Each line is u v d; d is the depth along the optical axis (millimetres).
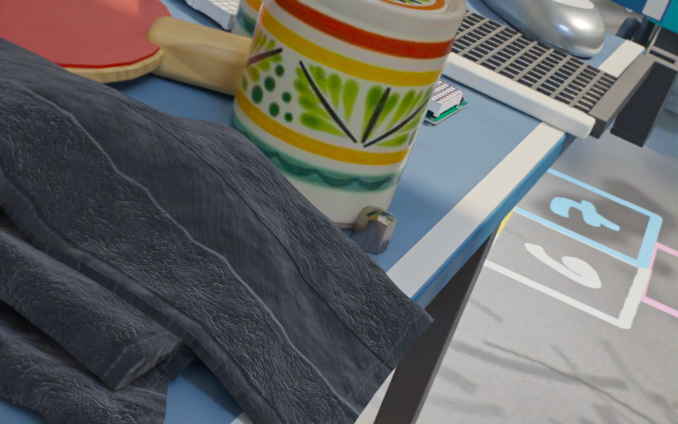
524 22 850
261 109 490
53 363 357
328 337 424
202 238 406
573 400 2018
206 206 413
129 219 398
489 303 2211
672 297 2491
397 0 476
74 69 529
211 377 396
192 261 399
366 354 431
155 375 380
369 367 427
